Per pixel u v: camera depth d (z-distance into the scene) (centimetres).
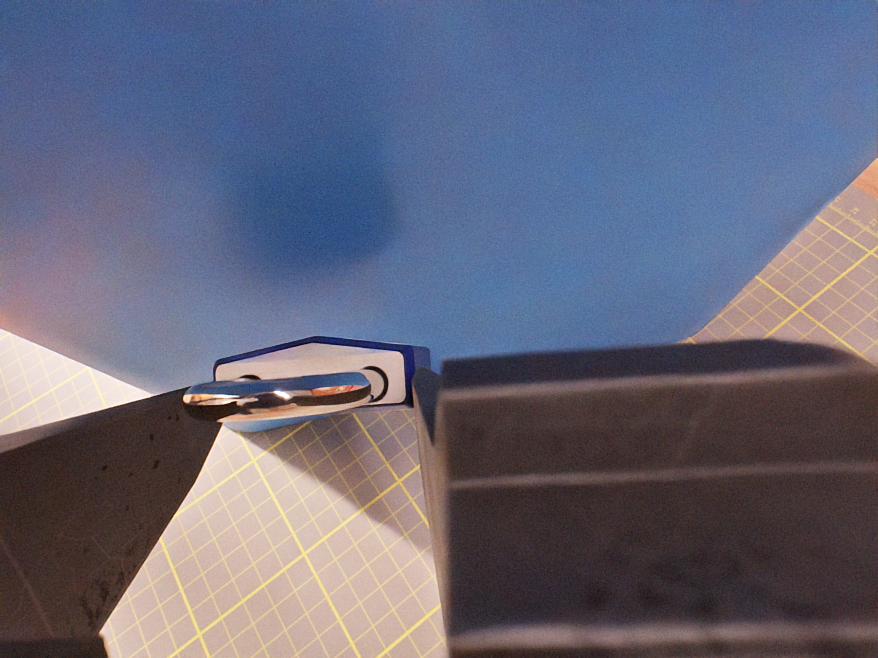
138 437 8.7
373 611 20.7
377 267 13.5
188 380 17.7
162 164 9.2
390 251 13.0
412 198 11.3
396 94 8.8
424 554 21.4
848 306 24.2
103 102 8.0
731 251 16.6
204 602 21.5
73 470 7.5
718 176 12.8
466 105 9.3
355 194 10.8
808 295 24.6
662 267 16.7
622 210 13.3
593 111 10.0
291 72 8.1
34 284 11.6
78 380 26.9
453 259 13.9
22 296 11.9
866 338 23.4
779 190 13.9
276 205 10.7
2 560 6.6
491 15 7.9
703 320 22.3
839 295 24.5
